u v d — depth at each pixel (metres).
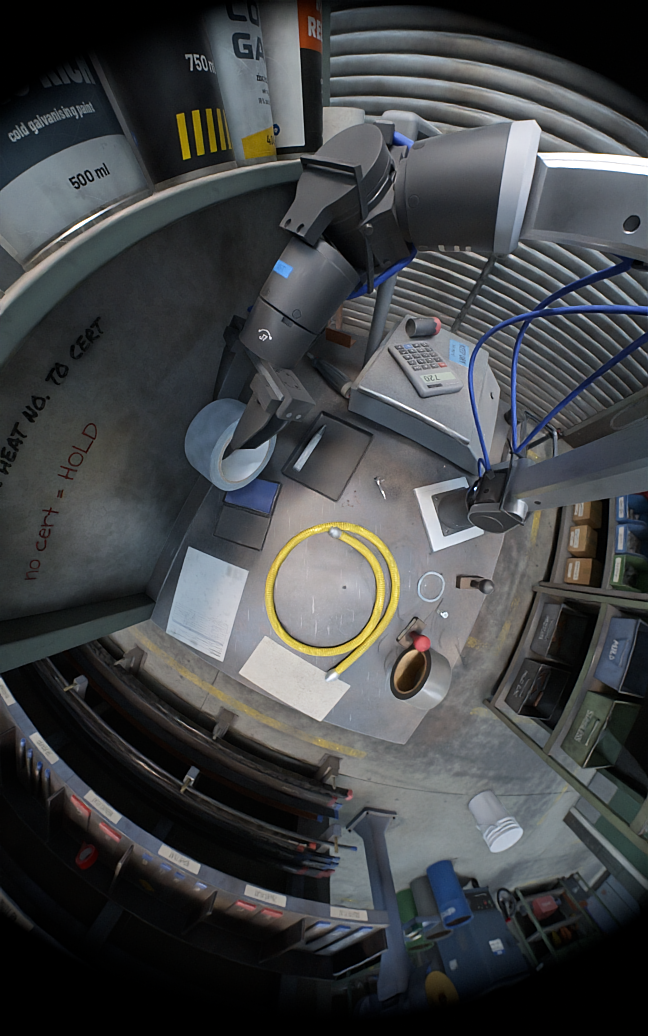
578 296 0.506
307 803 0.715
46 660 0.580
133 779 0.463
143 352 0.180
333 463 0.402
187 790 0.481
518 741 0.875
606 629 0.563
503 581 1.165
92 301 0.100
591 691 0.487
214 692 1.048
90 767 0.445
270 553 0.374
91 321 0.110
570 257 0.387
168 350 0.208
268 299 0.103
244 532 0.379
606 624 0.569
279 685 0.323
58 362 0.104
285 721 1.010
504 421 0.428
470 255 0.657
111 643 1.094
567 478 0.132
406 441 0.415
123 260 0.097
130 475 0.248
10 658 0.092
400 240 0.072
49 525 0.151
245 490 0.384
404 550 0.372
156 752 0.757
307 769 0.918
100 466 0.197
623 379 0.639
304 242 0.075
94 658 0.882
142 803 0.437
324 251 0.078
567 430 1.222
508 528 0.223
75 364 0.119
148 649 1.098
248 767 0.764
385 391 0.321
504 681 0.947
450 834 0.672
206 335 0.246
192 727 0.823
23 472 0.111
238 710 1.023
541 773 0.753
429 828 0.715
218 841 0.385
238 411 0.190
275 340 0.124
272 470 0.406
